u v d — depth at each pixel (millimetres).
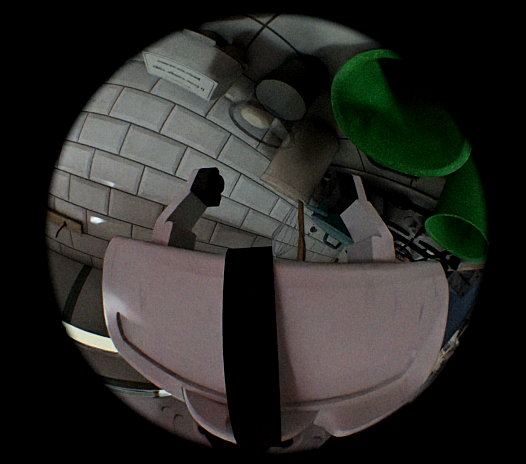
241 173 308
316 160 192
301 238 230
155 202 231
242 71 83
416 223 188
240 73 85
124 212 191
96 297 129
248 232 415
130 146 139
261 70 98
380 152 64
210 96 118
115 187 157
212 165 260
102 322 104
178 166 224
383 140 60
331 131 176
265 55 68
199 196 60
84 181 93
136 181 183
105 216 163
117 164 138
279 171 203
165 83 102
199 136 210
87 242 140
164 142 179
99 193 133
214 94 114
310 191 219
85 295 101
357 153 187
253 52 65
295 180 200
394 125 50
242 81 131
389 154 60
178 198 54
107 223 170
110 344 78
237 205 347
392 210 257
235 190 323
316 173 203
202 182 56
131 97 78
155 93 106
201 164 246
